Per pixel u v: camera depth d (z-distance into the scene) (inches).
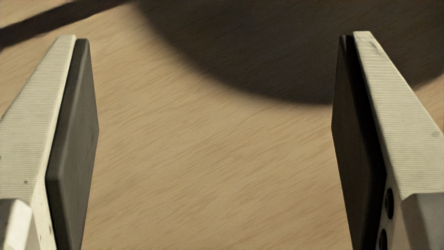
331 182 6.62
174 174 6.61
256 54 6.82
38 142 4.07
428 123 4.18
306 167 6.64
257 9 6.90
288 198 6.59
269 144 6.67
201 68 6.79
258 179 6.62
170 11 6.89
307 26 6.88
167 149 6.65
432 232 3.35
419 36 6.88
